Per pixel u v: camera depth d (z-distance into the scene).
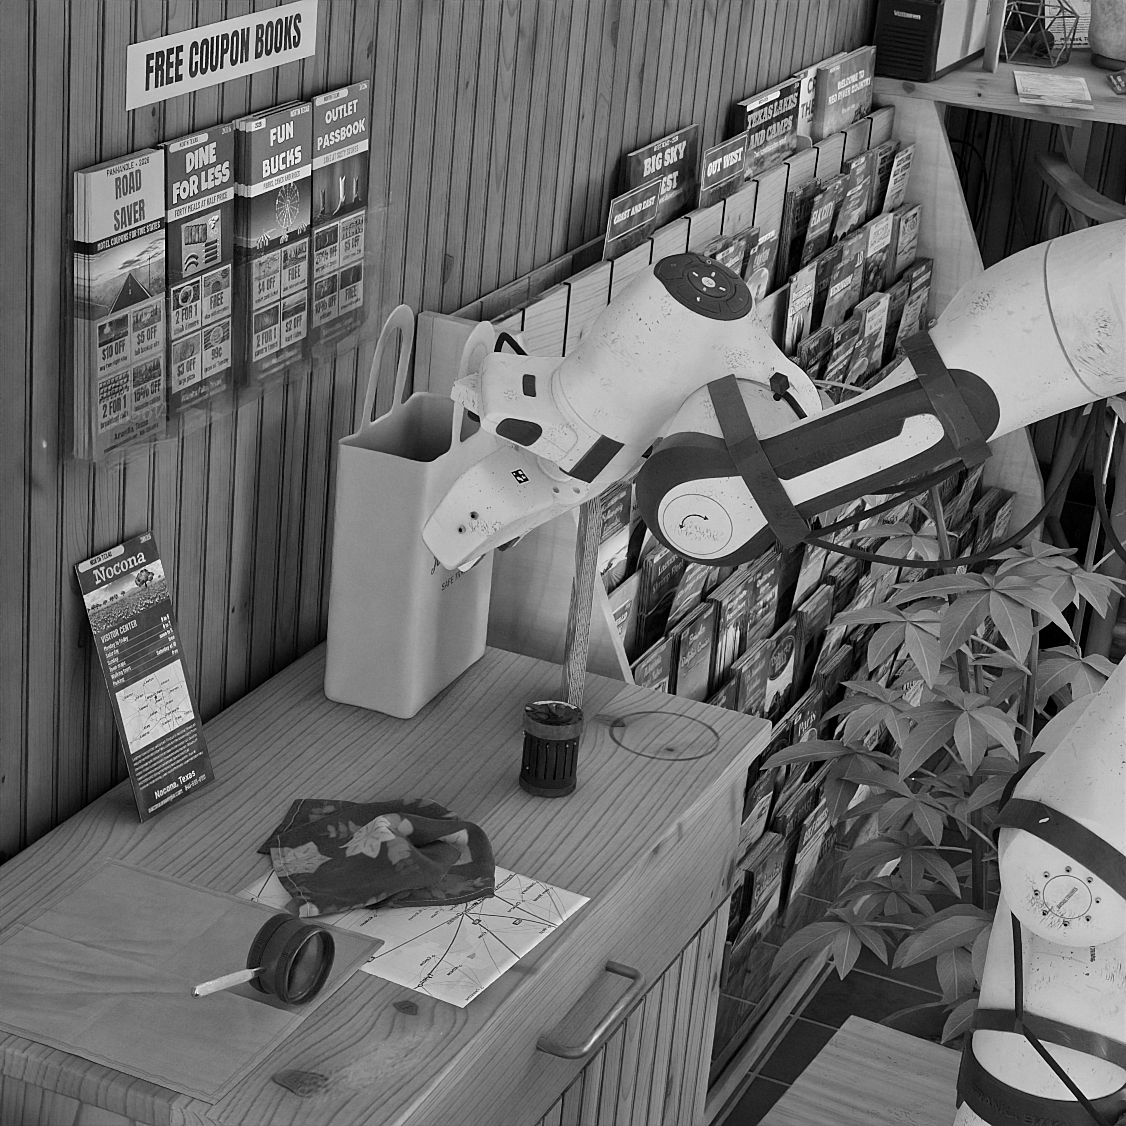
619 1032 2.292
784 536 1.781
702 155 3.286
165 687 2.212
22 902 2.044
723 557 1.799
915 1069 2.099
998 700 2.695
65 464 2.084
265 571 2.445
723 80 3.293
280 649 2.512
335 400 2.497
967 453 1.730
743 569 3.147
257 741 2.335
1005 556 2.704
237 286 2.241
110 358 2.059
